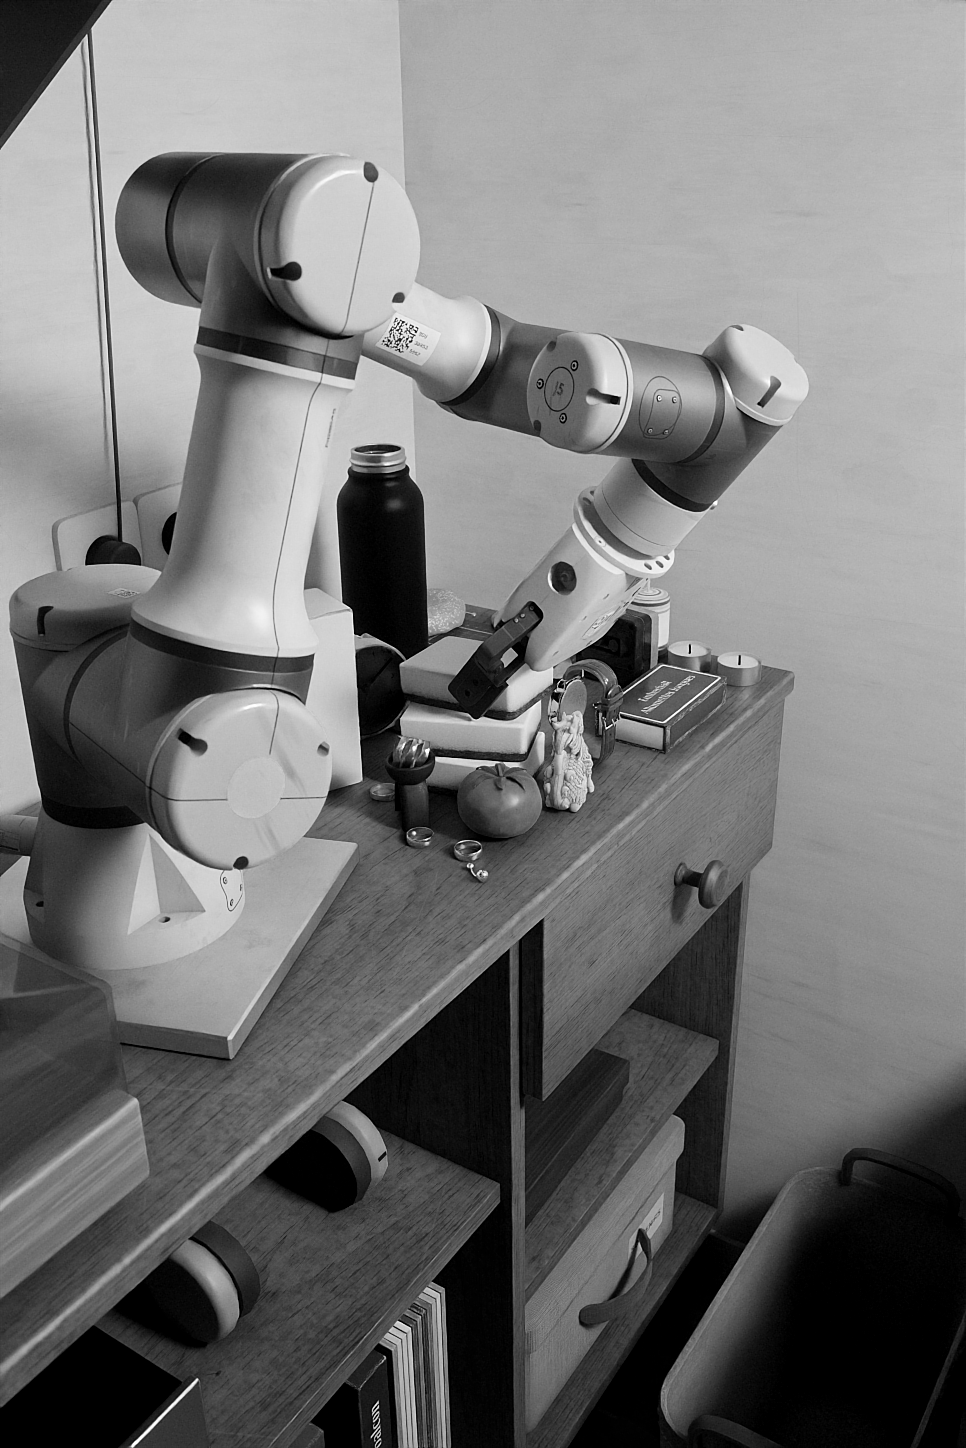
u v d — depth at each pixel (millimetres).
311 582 1263
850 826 1235
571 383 704
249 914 802
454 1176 979
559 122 1145
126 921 742
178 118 1008
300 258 555
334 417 618
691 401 731
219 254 583
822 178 1043
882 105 1000
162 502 1068
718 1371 1221
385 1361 890
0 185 894
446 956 785
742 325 771
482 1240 1008
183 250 614
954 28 955
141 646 615
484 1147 968
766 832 1222
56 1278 570
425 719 943
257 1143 645
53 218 935
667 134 1097
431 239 1256
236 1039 702
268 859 639
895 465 1092
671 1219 1390
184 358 1067
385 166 1221
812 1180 1339
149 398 1045
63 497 996
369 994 752
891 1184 1357
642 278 1155
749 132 1061
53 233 937
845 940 1283
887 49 984
